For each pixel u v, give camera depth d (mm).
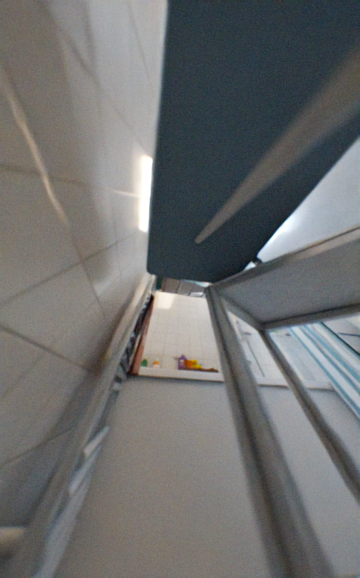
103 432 371
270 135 225
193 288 567
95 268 282
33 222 141
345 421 628
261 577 323
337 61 174
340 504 431
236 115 211
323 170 255
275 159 96
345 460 285
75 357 295
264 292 435
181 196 300
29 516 276
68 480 212
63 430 327
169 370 681
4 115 102
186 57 177
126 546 327
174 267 466
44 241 158
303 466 486
